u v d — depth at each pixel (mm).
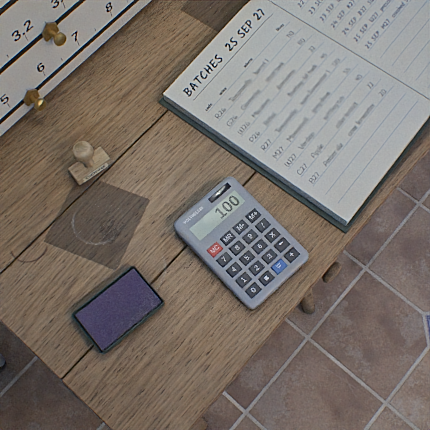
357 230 798
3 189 827
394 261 1559
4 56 744
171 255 790
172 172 831
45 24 765
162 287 776
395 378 1460
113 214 811
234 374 738
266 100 843
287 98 843
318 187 798
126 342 753
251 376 1468
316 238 794
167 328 758
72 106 869
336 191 796
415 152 834
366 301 1525
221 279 772
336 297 1530
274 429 1426
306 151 816
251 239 777
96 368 743
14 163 840
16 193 825
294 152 816
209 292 773
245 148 820
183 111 853
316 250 789
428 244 1572
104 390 734
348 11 889
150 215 810
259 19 887
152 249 794
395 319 1508
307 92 845
